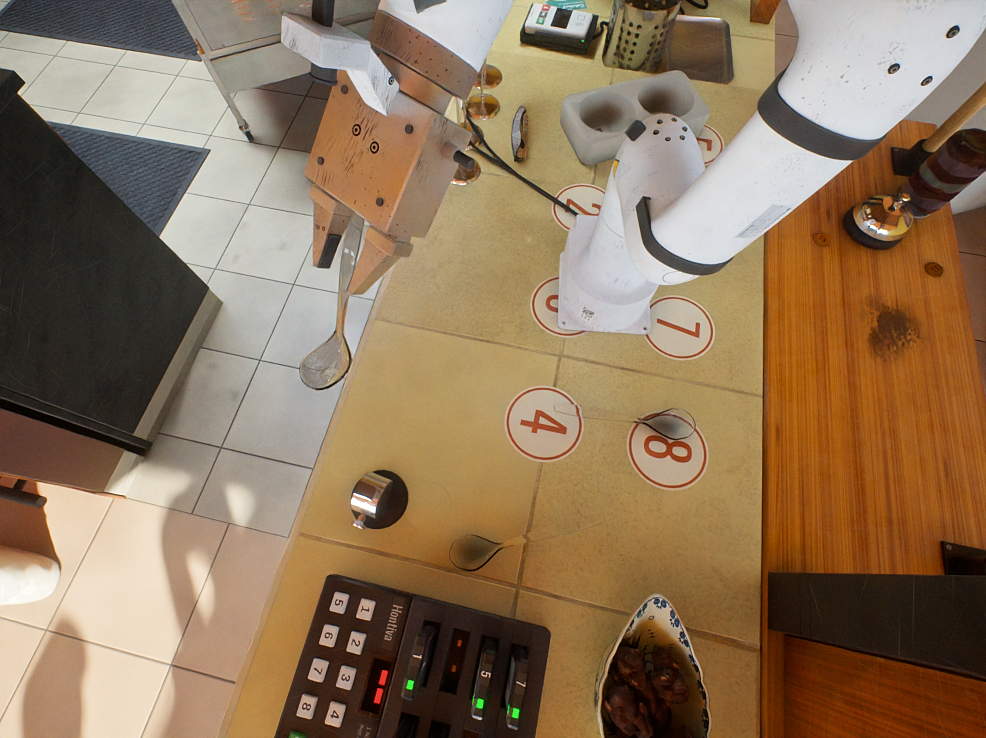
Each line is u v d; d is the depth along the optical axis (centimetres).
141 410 153.5
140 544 149.3
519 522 57.6
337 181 36.1
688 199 35.3
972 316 178.7
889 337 66.7
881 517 57.6
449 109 84.1
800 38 27.5
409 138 32.7
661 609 48.4
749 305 68.8
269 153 211.2
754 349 66.2
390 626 50.5
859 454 60.5
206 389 168.9
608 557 56.0
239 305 181.9
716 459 60.4
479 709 40.5
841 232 73.7
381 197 34.5
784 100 27.6
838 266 71.3
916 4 22.6
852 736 40.8
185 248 192.0
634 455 60.5
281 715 47.8
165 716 132.2
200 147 212.0
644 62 91.5
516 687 41.1
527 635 49.0
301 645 52.7
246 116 219.9
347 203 36.0
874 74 24.8
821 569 55.4
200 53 175.8
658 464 60.1
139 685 135.0
